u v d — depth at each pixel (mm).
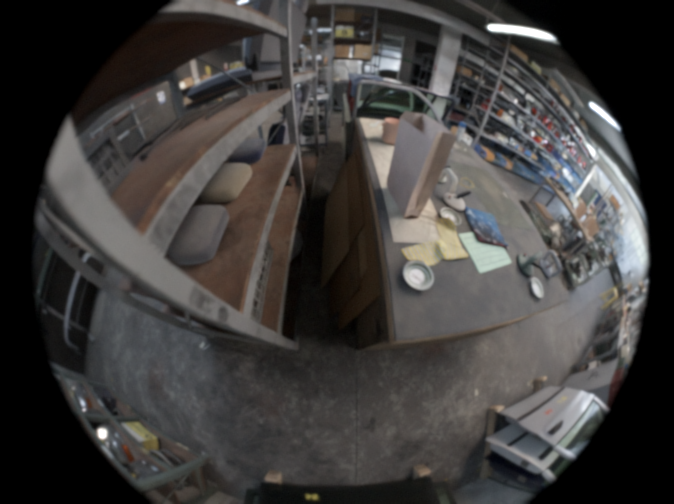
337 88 3354
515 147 2756
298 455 732
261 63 637
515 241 626
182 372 937
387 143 994
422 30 2503
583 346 813
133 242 128
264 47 486
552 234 1486
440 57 2120
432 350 1155
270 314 794
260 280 782
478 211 687
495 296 482
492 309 458
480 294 487
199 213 518
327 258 1367
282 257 957
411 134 443
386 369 1094
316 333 1221
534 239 651
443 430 805
